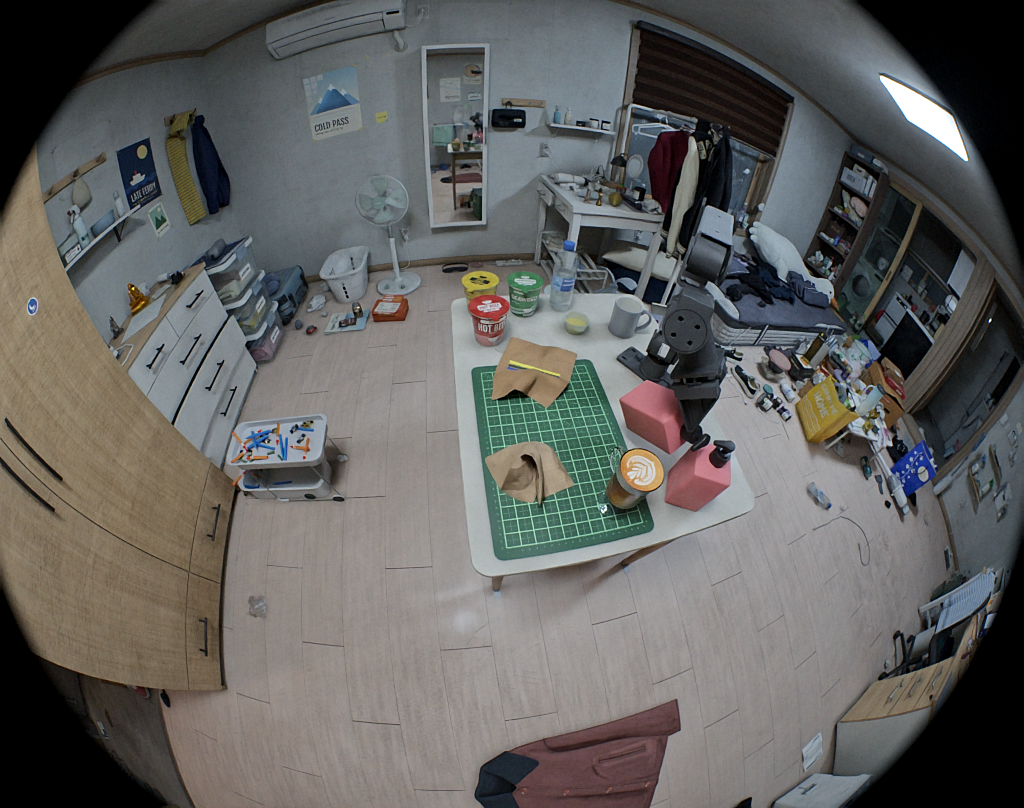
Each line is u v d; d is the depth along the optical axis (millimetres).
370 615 990
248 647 798
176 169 932
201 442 1085
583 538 539
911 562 822
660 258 2044
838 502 1241
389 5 762
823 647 741
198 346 1126
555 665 908
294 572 1051
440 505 1297
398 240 2282
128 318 846
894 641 525
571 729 737
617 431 685
